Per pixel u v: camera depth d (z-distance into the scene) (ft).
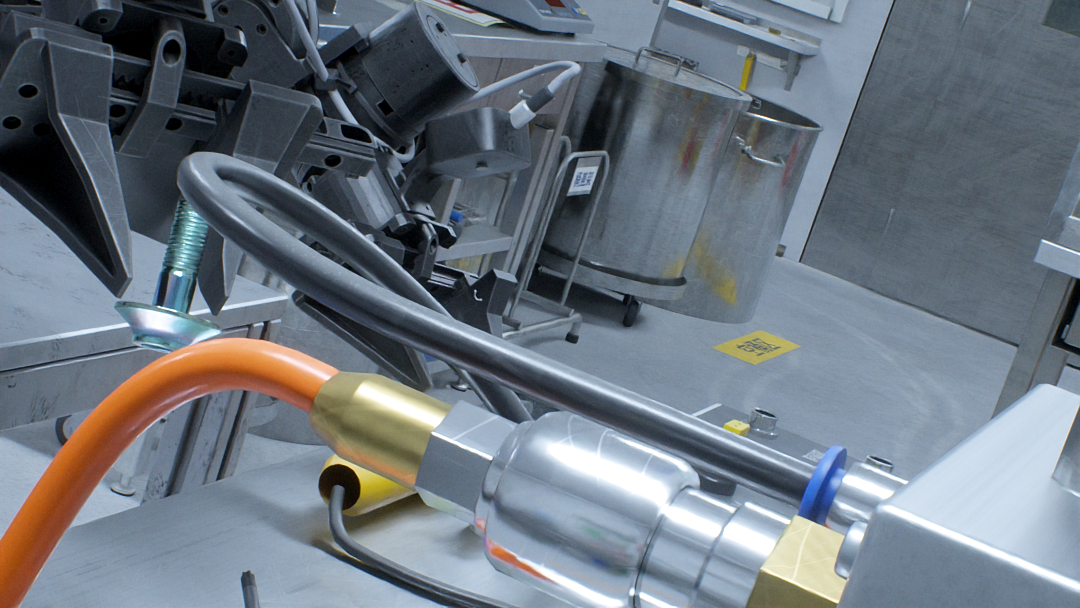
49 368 4.065
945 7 25.678
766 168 21.105
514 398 1.835
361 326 3.976
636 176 19.246
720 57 26.632
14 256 4.457
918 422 19.990
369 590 3.517
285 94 2.490
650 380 18.230
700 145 19.373
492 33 13.944
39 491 1.163
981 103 25.499
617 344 19.129
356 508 3.740
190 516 3.582
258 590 3.372
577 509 1.032
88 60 2.370
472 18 14.234
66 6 2.510
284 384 1.108
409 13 4.143
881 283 26.087
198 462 4.823
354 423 1.087
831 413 19.208
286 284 13.298
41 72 2.382
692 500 1.043
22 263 4.426
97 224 2.375
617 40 22.042
